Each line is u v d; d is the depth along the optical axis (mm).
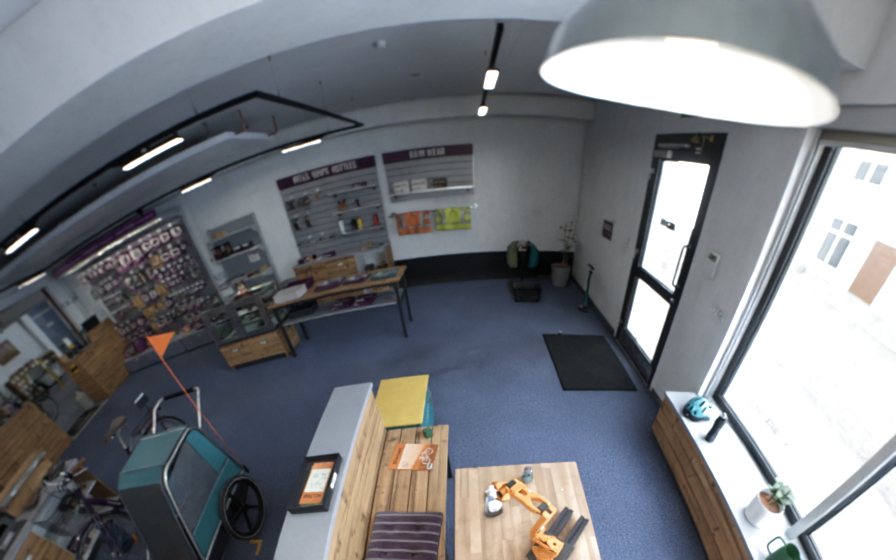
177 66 431
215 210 3044
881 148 486
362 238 4023
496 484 1144
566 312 4038
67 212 1491
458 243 4329
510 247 3978
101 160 1033
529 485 1416
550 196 3739
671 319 2386
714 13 79
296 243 3873
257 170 2783
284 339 3545
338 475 1349
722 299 1714
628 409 2821
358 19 520
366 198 3509
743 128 992
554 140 3027
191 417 3117
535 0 494
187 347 4361
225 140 1493
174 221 2895
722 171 1286
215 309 2859
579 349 3421
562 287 4650
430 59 1325
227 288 4006
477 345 3496
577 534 1230
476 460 2485
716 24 83
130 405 3589
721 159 1248
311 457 1375
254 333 3268
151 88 469
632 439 2597
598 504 2236
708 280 1796
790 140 789
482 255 4532
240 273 3995
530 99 2405
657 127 1664
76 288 3009
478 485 1422
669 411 2245
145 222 2465
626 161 2294
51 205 812
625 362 3292
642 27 102
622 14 101
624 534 2096
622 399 2905
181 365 4116
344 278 3215
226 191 2876
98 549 2033
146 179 1489
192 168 1856
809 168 815
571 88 248
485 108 1976
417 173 3317
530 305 4173
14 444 2243
